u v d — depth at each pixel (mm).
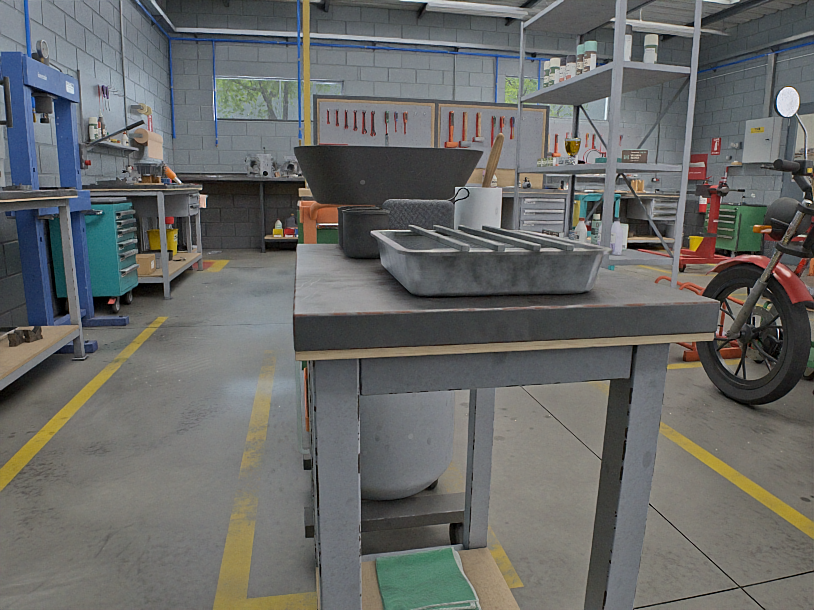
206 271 5715
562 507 1559
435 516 1302
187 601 1168
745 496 1604
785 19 6843
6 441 1870
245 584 1228
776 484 1668
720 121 8129
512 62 8010
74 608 1127
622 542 565
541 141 5574
